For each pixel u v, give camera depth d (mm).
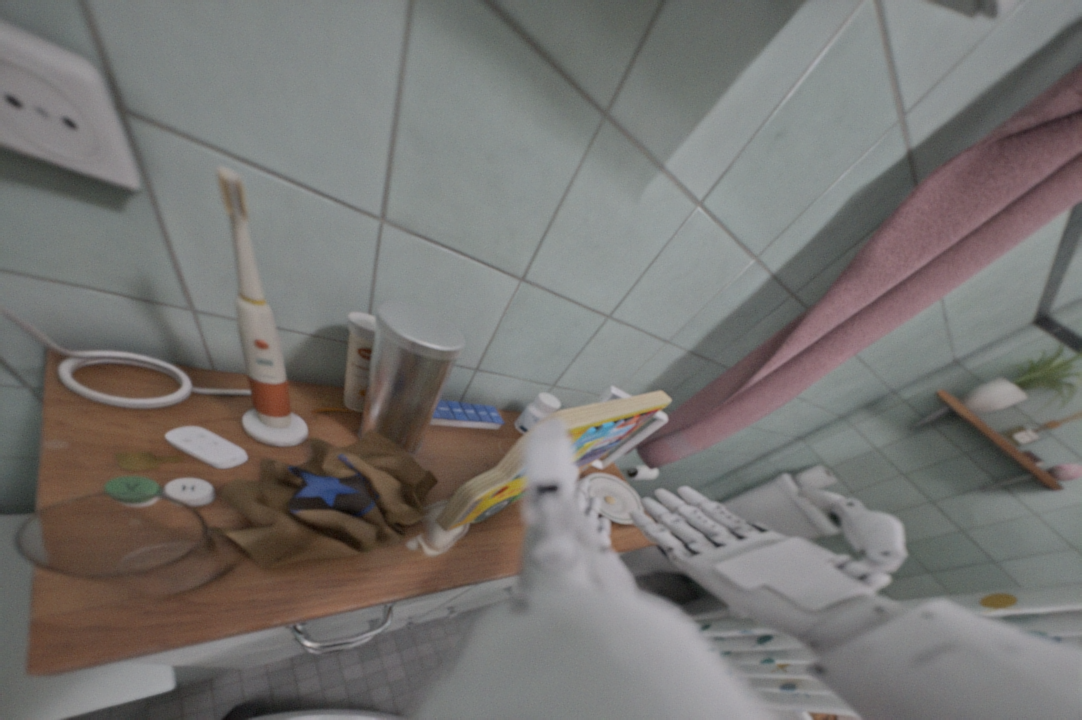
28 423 383
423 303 382
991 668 120
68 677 384
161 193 245
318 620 390
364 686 944
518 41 226
